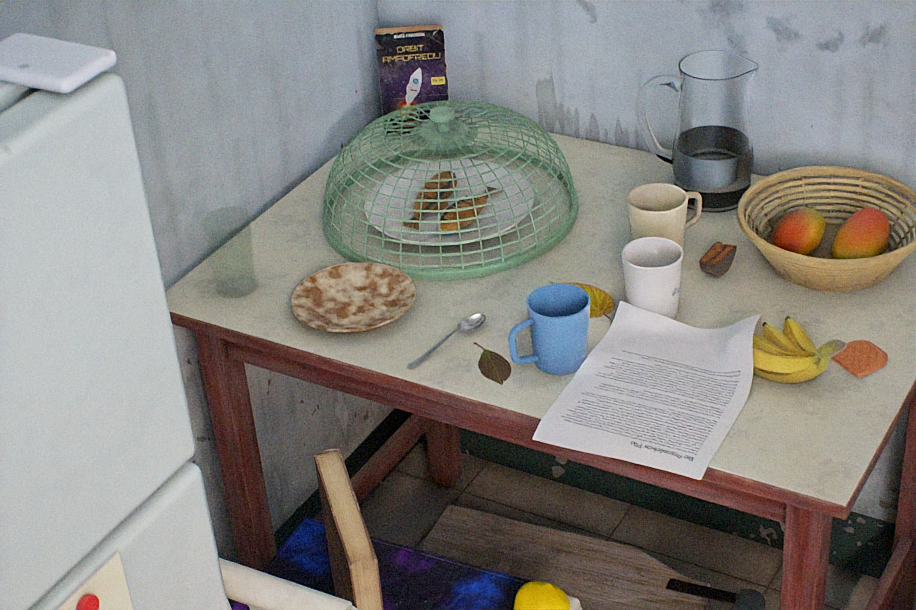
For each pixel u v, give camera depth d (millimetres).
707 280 2207
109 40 2115
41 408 1200
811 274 2131
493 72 2616
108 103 1188
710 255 2205
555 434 1957
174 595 1409
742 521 2844
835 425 1925
